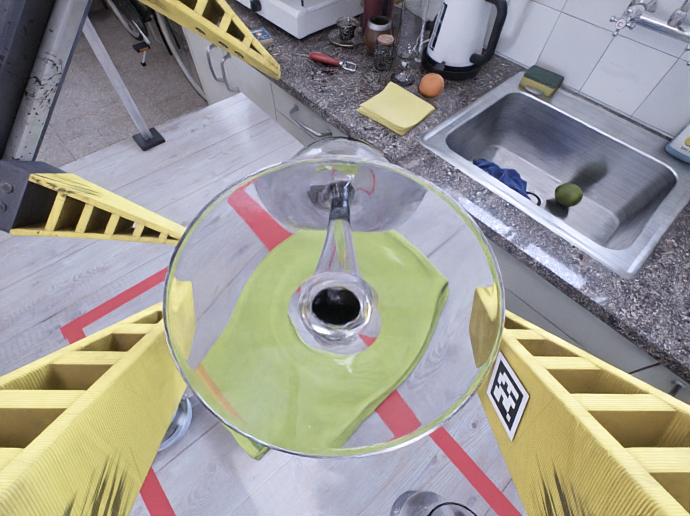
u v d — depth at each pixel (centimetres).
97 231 16.1
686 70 79.0
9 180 14.3
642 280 64.1
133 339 6.9
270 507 47.9
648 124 89.9
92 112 223.5
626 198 91.0
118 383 5.5
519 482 6.4
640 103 88.5
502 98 95.0
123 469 5.6
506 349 6.9
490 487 49.9
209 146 87.0
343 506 48.2
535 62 100.9
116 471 5.5
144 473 6.3
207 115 93.6
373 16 98.4
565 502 5.1
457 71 96.9
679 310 61.0
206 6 14.4
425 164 79.1
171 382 7.3
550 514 5.5
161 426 6.9
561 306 73.0
